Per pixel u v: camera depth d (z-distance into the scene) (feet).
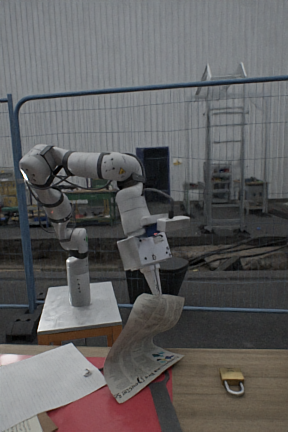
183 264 9.018
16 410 1.955
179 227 2.195
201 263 18.111
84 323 3.684
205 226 21.409
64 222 3.618
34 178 2.971
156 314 2.345
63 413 1.977
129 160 2.441
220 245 18.874
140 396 2.107
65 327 3.602
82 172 2.645
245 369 2.353
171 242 19.587
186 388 2.175
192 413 1.948
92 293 4.580
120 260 19.822
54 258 20.335
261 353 2.546
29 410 1.953
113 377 2.212
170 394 2.115
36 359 2.554
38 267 20.013
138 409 1.991
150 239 2.355
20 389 2.135
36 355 2.617
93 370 2.355
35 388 2.156
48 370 2.398
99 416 1.943
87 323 3.681
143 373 2.313
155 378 2.285
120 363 2.347
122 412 1.970
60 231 3.799
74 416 1.949
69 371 2.385
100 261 19.955
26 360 2.543
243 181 18.545
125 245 2.310
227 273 12.530
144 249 2.276
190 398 2.078
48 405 2.009
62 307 4.138
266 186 26.463
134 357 2.493
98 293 4.573
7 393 2.104
